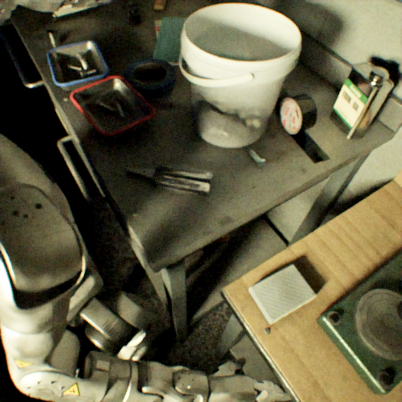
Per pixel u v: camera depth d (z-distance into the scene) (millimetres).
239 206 540
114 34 844
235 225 538
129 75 703
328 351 504
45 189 318
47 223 275
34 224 268
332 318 493
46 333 300
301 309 543
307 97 599
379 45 620
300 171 588
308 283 569
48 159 1759
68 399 366
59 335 321
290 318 534
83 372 387
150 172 562
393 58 607
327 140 636
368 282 536
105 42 821
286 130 647
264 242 1257
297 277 554
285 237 1294
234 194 555
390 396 469
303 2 727
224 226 518
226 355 1139
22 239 254
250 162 598
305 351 504
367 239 623
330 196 864
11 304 250
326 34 715
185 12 924
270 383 500
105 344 600
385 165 738
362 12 619
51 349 322
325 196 881
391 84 548
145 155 601
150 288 1361
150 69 743
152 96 693
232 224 527
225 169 587
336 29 687
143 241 498
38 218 274
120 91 685
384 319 486
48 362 346
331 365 492
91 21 885
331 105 699
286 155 610
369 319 486
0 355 1190
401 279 540
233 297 551
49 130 1887
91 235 1499
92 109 653
